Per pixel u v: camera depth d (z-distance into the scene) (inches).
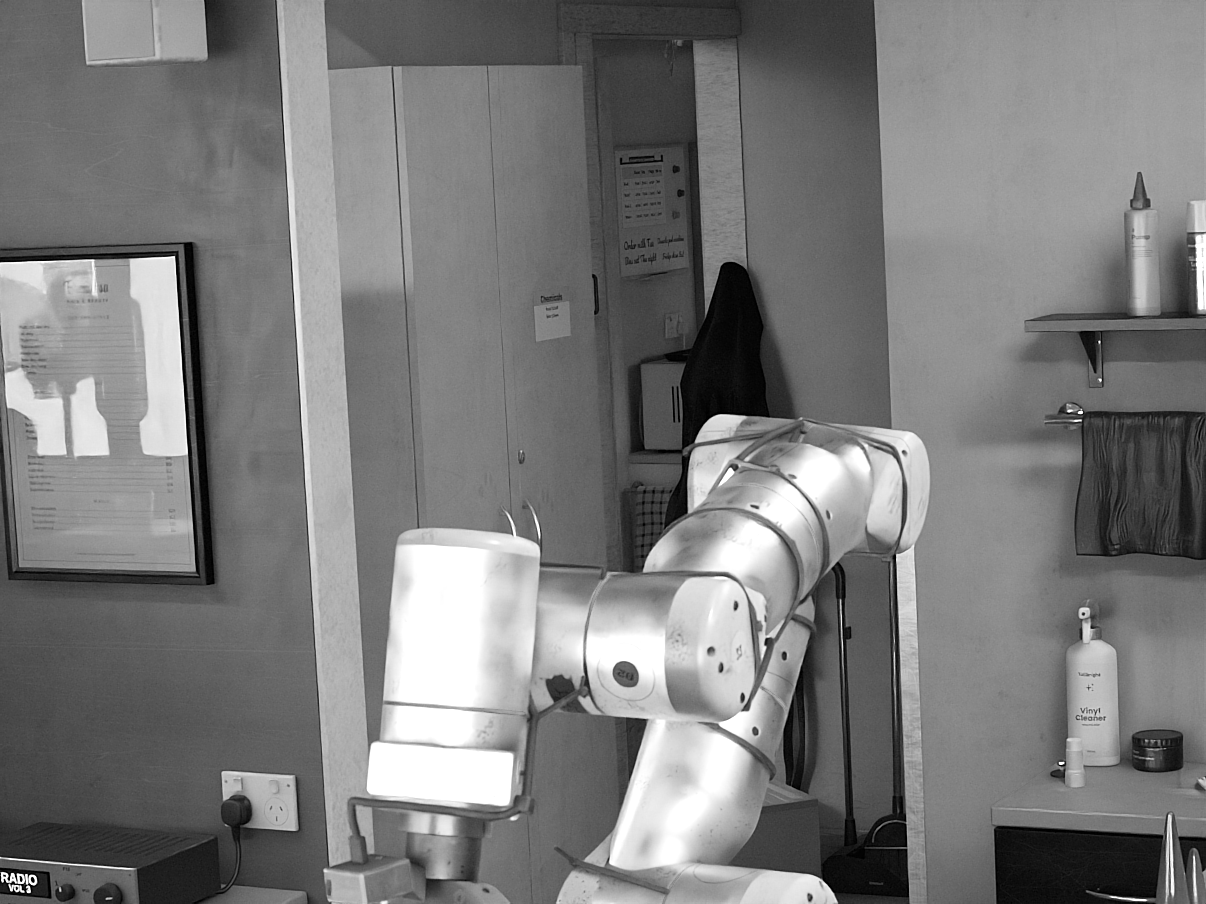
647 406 352.09
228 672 157.26
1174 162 178.08
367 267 210.65
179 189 155.02
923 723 189.73
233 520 155.96
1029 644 185.87
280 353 153.41
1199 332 178.64
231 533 156.11
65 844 155.28
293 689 155.53
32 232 159.61
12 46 158.76
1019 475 184.85
